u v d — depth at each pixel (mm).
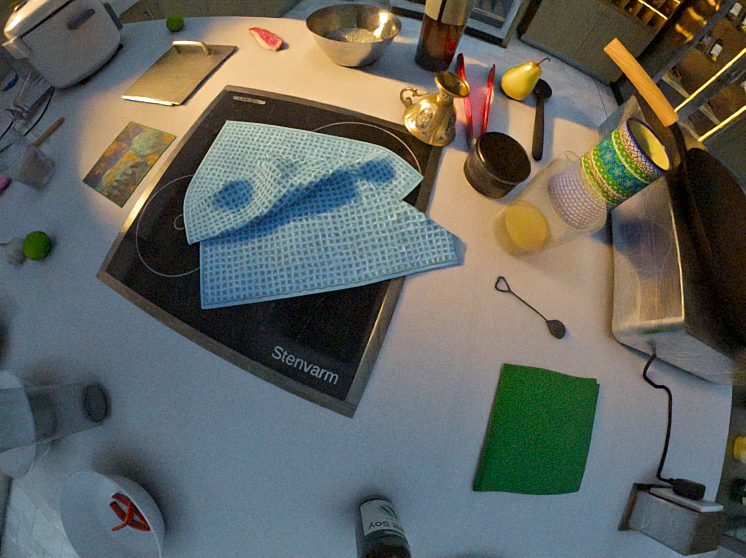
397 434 252
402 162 357
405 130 380
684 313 156
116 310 305
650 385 234
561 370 260
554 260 308
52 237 348
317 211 329
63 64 422
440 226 313
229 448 250
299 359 280
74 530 159
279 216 330
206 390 272
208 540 208
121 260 325
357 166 334
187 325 295
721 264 211
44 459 227
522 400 243
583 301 287
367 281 304
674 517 110
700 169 222
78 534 159
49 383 268
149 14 973
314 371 275
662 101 192
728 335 136
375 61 448
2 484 757
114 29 490
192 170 369
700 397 207
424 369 274
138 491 198
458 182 351
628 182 210
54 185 388
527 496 211
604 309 280
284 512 224
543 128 374
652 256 218
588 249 311
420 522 213
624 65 211
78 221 355
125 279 316
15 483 819
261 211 317
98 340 291
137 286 312
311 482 236
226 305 299
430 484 229
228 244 324
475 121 391
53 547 699
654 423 213
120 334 294
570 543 174
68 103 483
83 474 185
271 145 374
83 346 288
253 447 251
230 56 475
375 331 288
